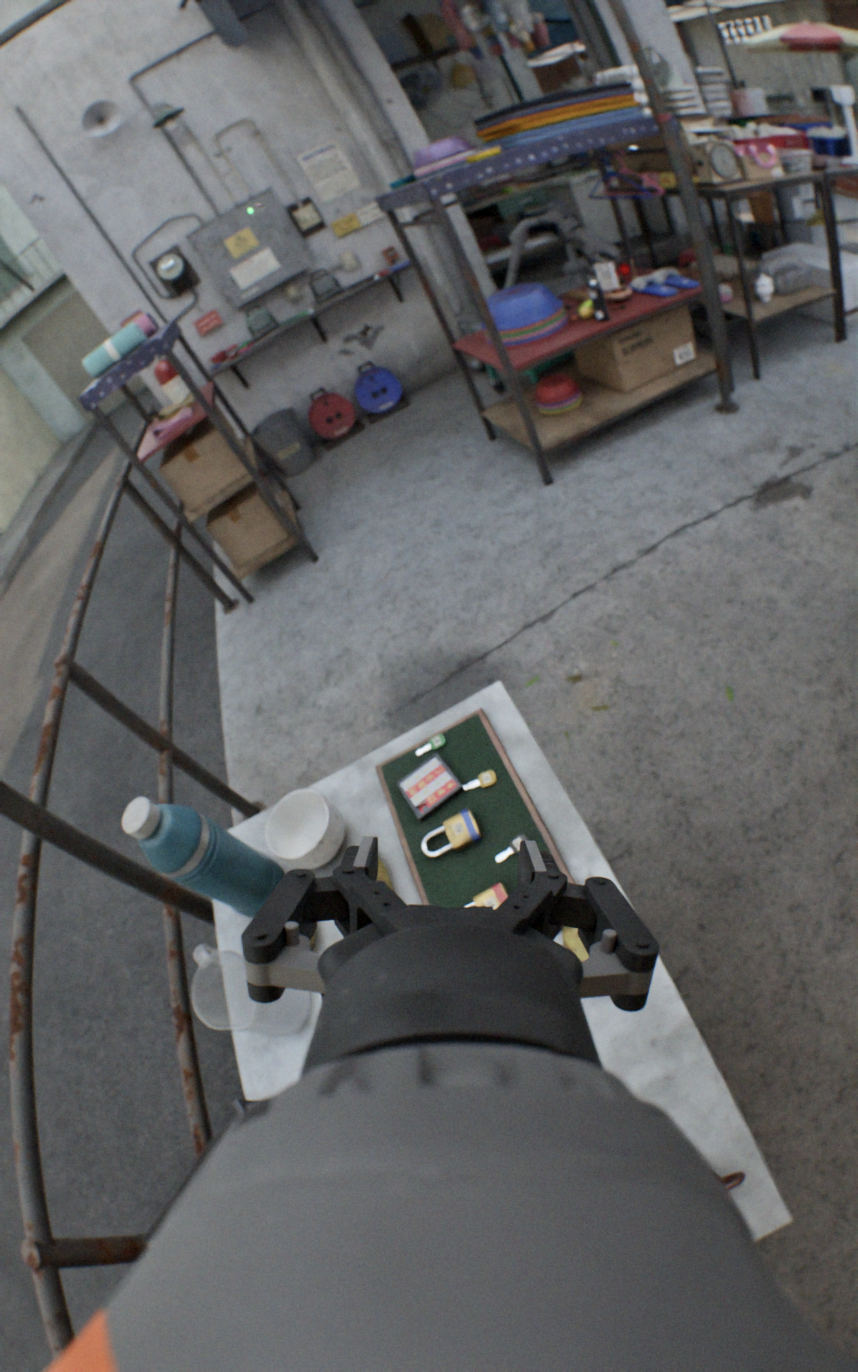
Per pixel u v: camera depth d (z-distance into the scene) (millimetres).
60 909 1886
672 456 1963
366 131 2032
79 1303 806
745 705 1288
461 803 826
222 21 1320
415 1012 103
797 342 2114
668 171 1648
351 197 2423
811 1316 389
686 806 1216
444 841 799
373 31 2724
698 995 955
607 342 1926
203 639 2547
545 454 2064
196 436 2134
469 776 848
